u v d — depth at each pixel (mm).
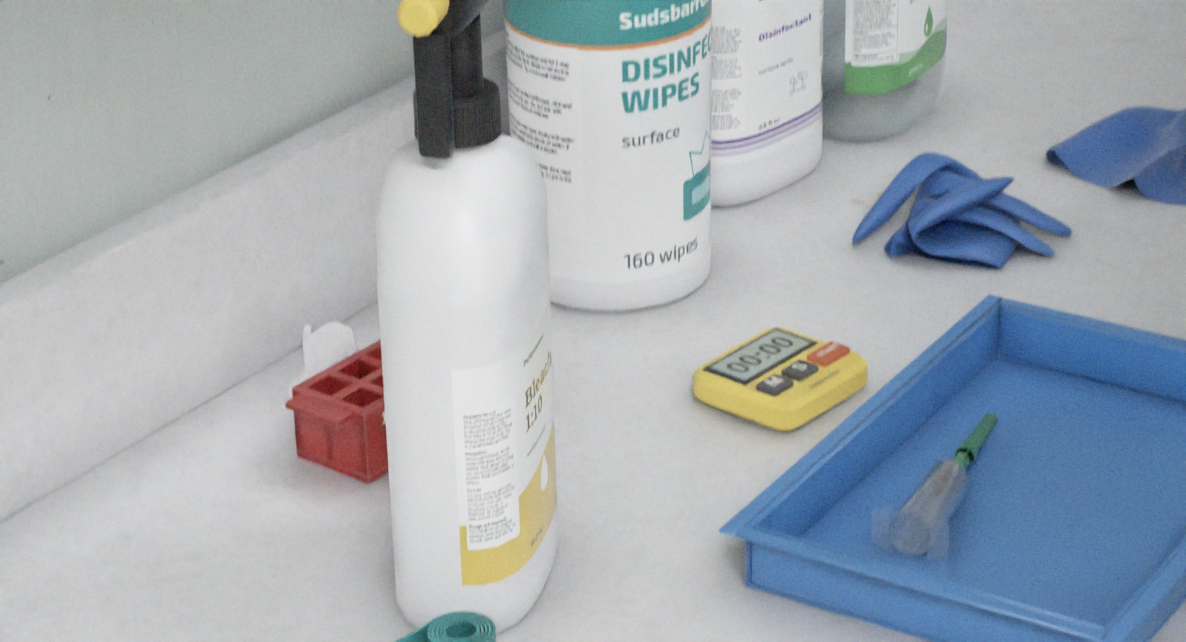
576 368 1448
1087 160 1647
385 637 1234
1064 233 1554
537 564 1244
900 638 1222
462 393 1178
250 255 1427
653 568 1277
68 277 1326
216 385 1429
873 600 1226
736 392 1388
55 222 1350
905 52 1675
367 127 1478
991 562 1268
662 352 1461
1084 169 1641
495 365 1178
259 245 1431
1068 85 1758
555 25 1438
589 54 1438
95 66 1347
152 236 1366
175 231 1378
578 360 1456
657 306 1506
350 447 1349
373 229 1502
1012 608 1184
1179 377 1388
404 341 1175
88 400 1356
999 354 1438
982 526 1295
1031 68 1785
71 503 1343
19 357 1312
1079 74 1774
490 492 1200
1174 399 1395
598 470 1356
